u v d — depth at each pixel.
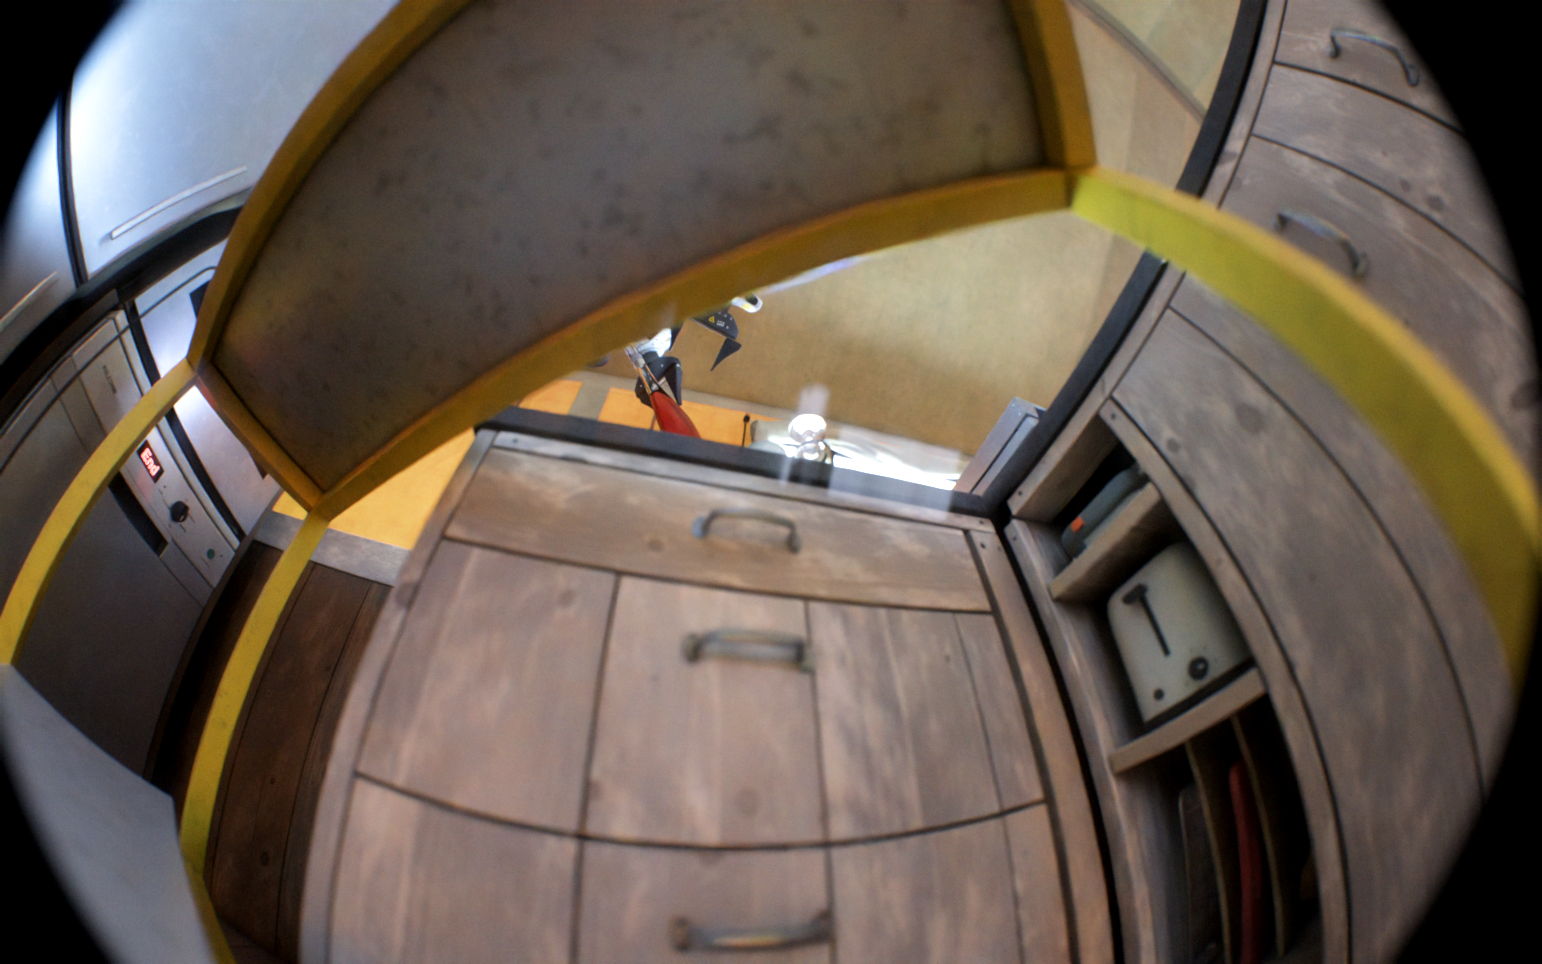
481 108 0.235
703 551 0.478
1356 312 0.059
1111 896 0.539
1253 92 0.140
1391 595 0.088
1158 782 0.331
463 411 0.408
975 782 0.356
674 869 0.257
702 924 0.229
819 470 0.610
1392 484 0.097
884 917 0.252
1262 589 0.226
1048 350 1.819
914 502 0.632
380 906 0.155
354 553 0.810
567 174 0.290
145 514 0.292
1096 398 0.474
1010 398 1.913
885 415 1.899
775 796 0.318
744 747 0.343
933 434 1.968
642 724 0.335
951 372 1.823
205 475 0.459
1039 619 0.944
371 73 0.163
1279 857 0.125
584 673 0.351
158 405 0.234
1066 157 0.240
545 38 0.203
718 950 0.197
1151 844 0.270
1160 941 0.177
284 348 0.352
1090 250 1.593
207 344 0.282
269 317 0.317
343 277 0.313
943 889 0.273
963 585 0.544
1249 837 0.163
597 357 0.377
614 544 0.453
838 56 0.230
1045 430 0.558
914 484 0.649
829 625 0.454
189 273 0.290
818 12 0.203
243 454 0.554
